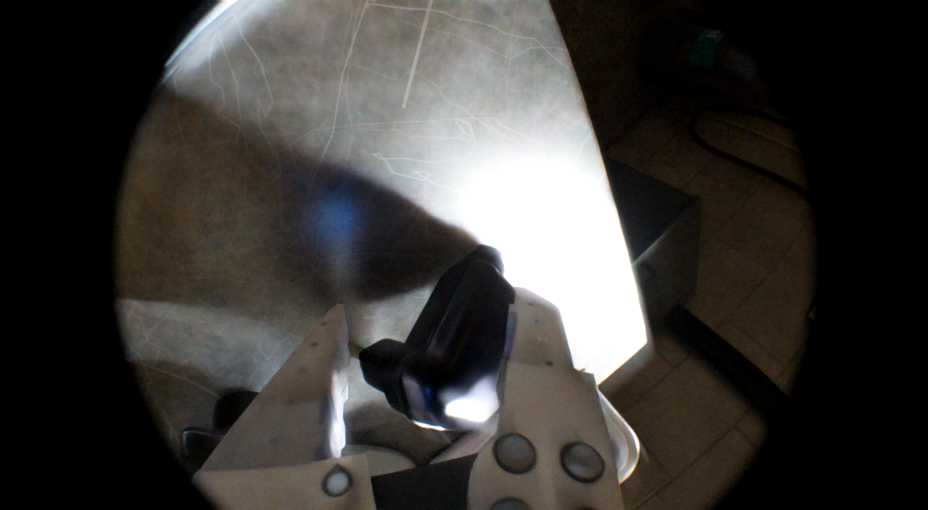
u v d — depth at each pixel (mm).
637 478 707
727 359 669
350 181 83
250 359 100
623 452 151
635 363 860
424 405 77
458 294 94
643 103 1299
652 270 551
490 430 194
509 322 100
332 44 64
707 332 724
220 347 92
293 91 66
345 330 94
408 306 118
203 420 105
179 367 89
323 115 71
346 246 93
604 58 1094
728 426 657
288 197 78
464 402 85
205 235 73
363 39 66
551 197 118
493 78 84
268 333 98
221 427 93
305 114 69
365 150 80
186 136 60
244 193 72
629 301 202
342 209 86
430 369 79
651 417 766
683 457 678
